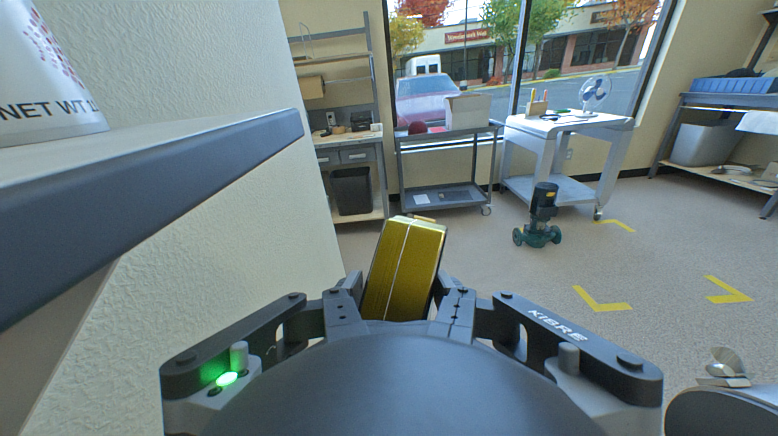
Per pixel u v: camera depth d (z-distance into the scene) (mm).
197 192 74
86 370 198
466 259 1871
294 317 112
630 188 2560
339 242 2271
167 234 277
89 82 219
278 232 529
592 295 1468
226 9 426
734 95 1965
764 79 1837
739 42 2190
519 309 98
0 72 104
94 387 202
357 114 2129
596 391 66
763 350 1120
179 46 319
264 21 563
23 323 91
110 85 235
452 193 2564
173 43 311
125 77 249
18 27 109
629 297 1430
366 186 2137
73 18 213
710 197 2250
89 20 224
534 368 90
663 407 980
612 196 2458
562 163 2549
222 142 87
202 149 78
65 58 128
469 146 2598
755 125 1862
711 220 1962
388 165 2705
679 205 2192
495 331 110
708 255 1646
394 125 2572
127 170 56
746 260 1576
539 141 1890
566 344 75
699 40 2180
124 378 223
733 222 1912
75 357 192
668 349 1164
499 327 109
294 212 621
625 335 1241
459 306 92
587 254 1776
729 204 2124
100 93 226
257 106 495
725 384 203
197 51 349
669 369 1092
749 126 1891
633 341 1212
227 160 89
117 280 225
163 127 118
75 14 214
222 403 65
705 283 1459
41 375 107
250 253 424
